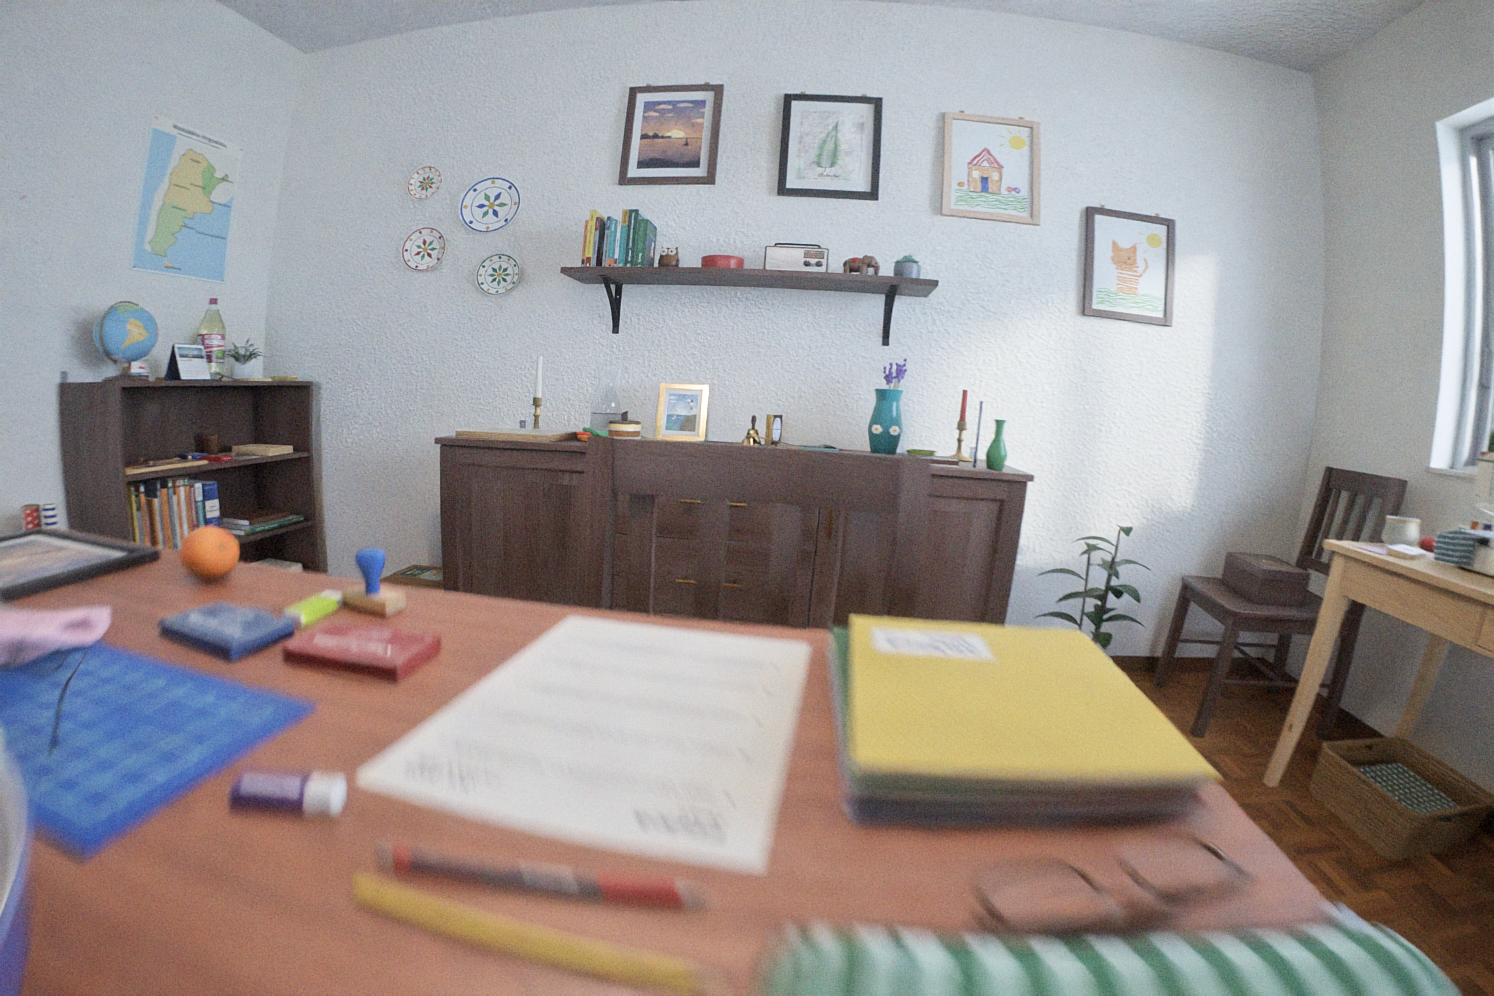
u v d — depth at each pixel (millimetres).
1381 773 1176
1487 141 1122
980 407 1693
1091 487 2073
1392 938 128
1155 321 1932
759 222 2039
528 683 439
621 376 2174
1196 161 1828
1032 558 2136
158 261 1707
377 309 2223
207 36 1578
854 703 372
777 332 2097
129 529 1471
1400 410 1509
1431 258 1329
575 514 1791
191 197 1770
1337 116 1612
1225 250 1875
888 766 302
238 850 221
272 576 611
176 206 1718
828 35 1890
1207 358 1951
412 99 2066
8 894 86
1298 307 1873
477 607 588
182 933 166
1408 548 1104
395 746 335
